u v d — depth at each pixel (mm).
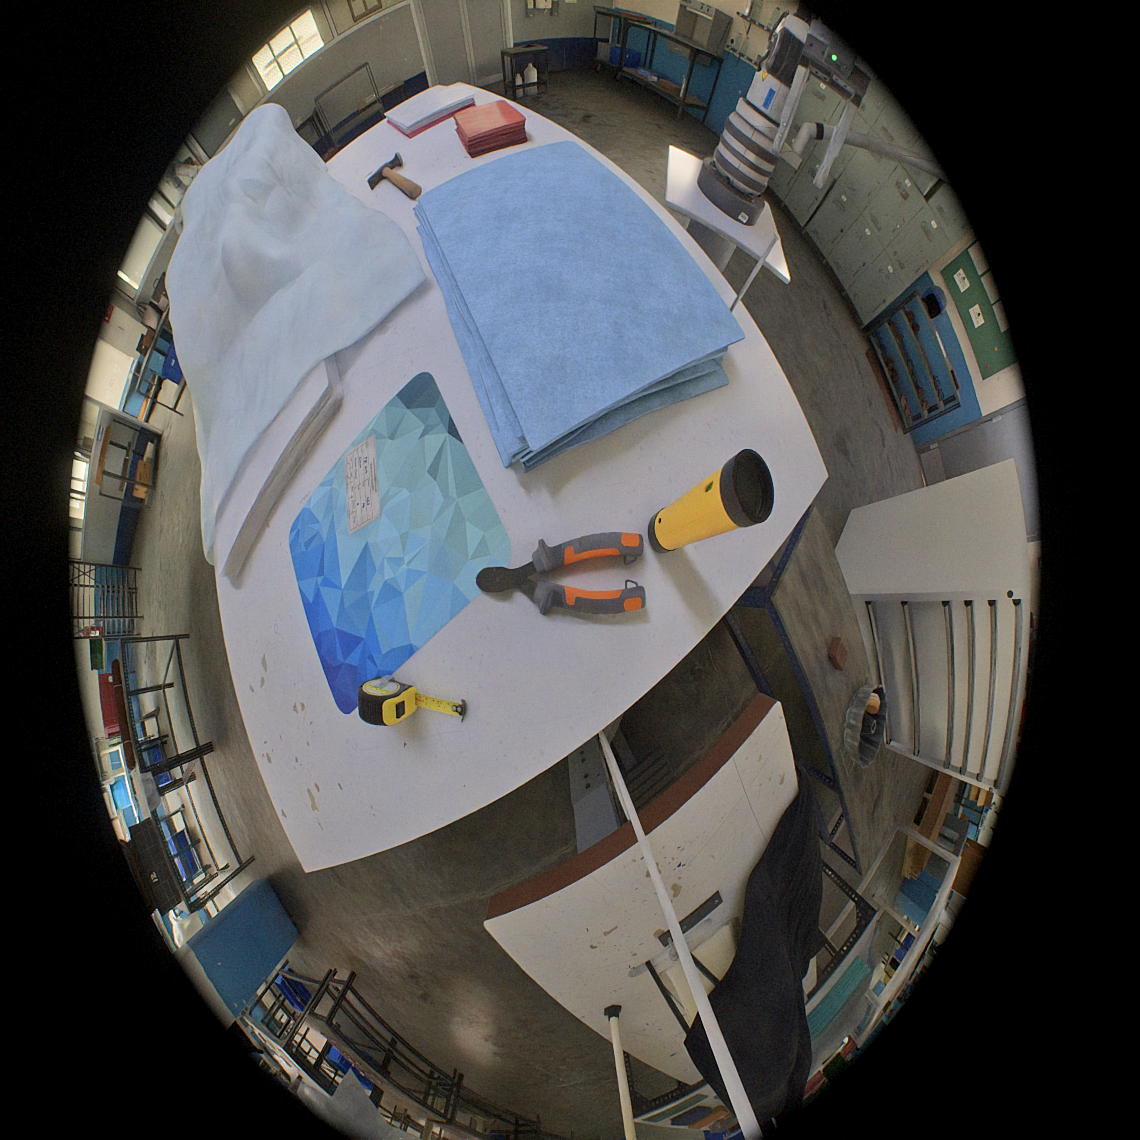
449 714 270
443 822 258
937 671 345
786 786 259
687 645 277
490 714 271
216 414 251
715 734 989
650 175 1281
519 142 352
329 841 247
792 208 1197
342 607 277
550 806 967
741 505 127
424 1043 717
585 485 290
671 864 253
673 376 285
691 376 287
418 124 355
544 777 978
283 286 270
